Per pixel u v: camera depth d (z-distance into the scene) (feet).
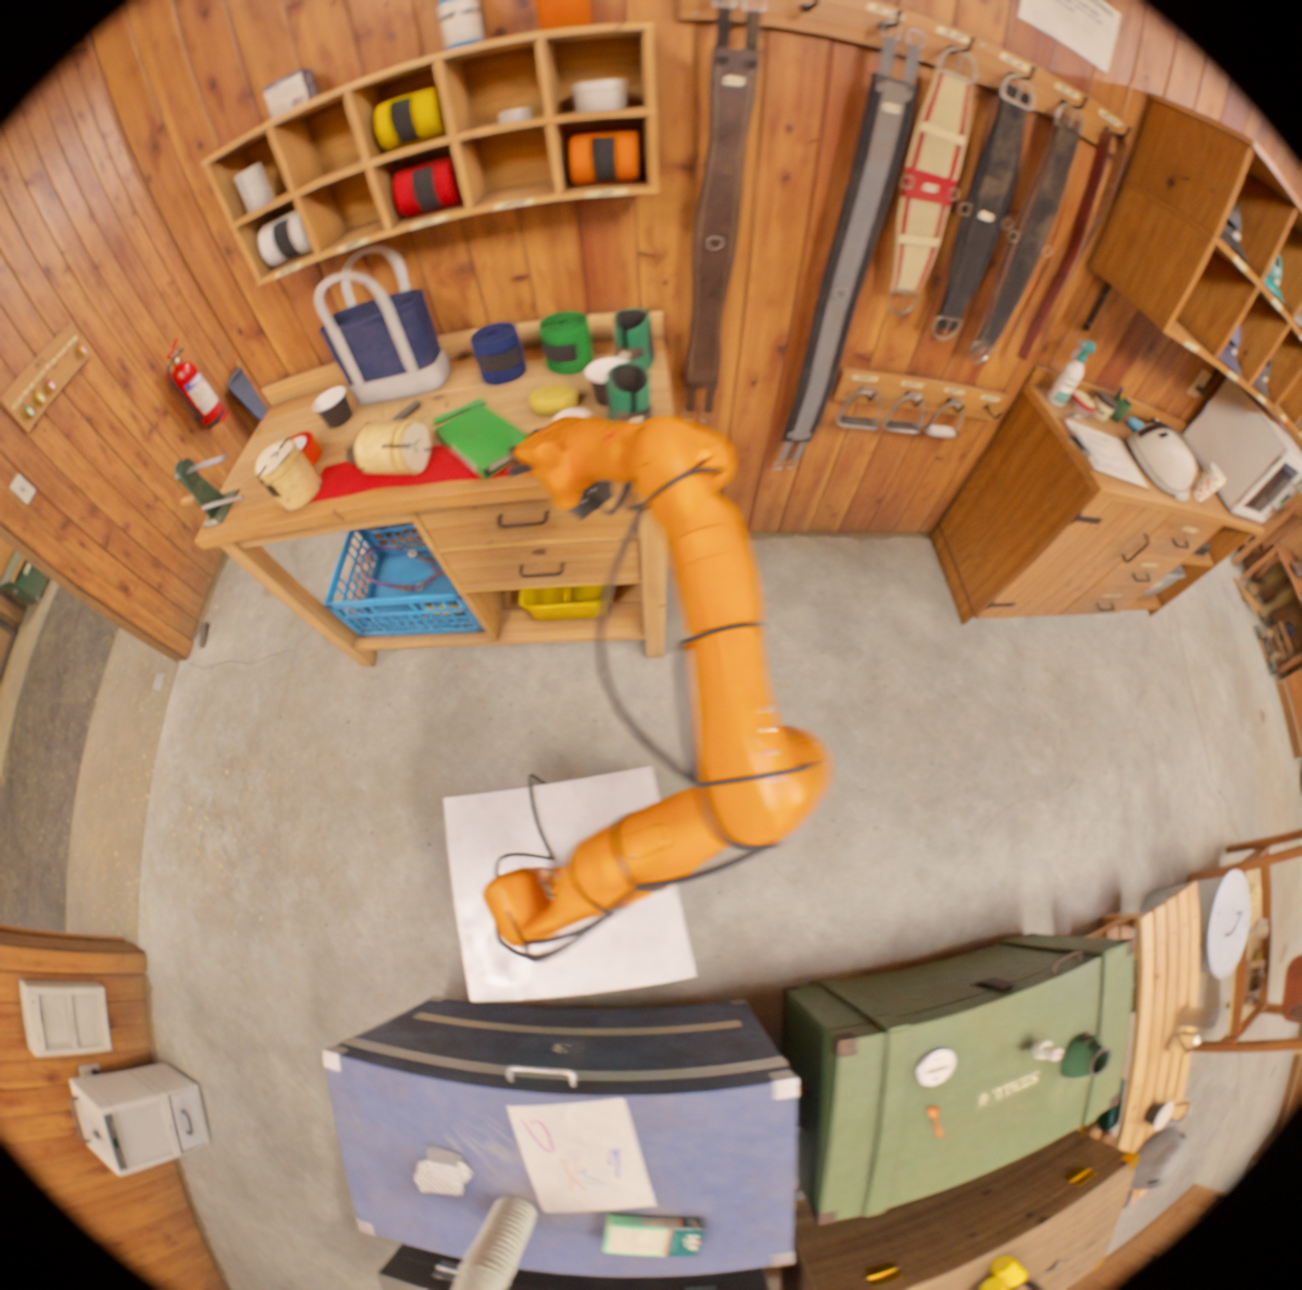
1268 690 4.194
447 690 5.253
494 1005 3.513
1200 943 2.039
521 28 1.204
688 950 2.564
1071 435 3.052
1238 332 1.305
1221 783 3.738
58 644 6.011
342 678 5.368
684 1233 1.280
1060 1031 1.866
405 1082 1.880
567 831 2.943
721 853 4.362
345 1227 1.939
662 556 3.592
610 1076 2.149
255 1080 2.912
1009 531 4.227
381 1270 0.973
